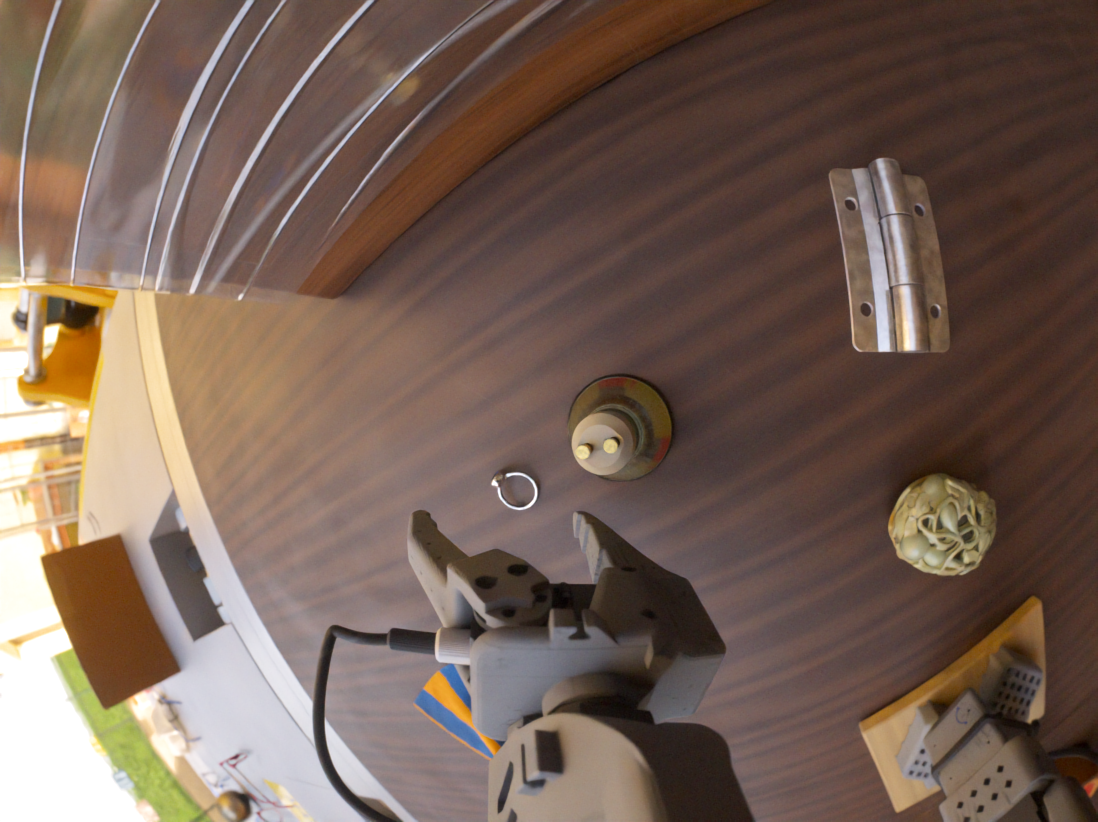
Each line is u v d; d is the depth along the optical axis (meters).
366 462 0.244
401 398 0.230
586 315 0.193
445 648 0.104
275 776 0.414
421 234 0.218
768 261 0.164
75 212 0.065
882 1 0.111
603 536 0.155
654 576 0.123
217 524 0.325
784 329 0.165
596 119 0.181
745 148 0.160
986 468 0.132
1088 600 0.093
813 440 0.165
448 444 0.223
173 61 0.055
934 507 0.124
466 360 0.215
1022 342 0.119
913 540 0.126
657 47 0.158
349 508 0.253
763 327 0.168
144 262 0.112
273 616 0.308
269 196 0.130
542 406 0.204
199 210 0.110
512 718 0.090
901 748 0.136
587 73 0.162
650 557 0.194
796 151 0.152
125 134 0.062
